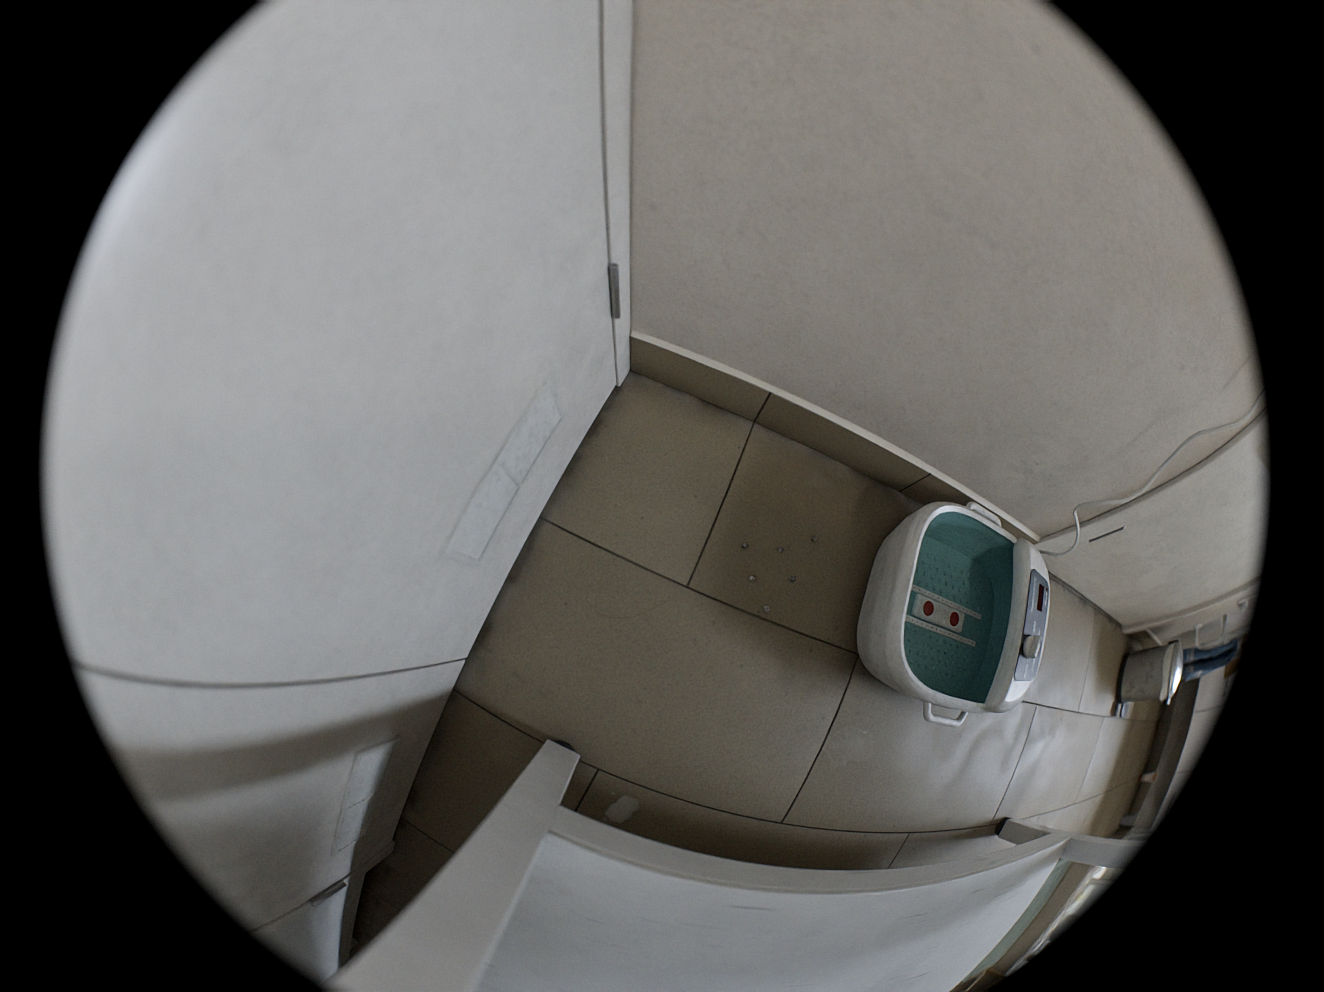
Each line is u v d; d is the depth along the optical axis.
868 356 0.400
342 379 0.152
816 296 0.366
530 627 0.490
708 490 0.577
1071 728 0.372
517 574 0.517
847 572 0.537
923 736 0.429
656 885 0.190
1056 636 0.477
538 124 0.176
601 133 0.239
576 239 0.306
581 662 0.477
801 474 0.594
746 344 0.485
